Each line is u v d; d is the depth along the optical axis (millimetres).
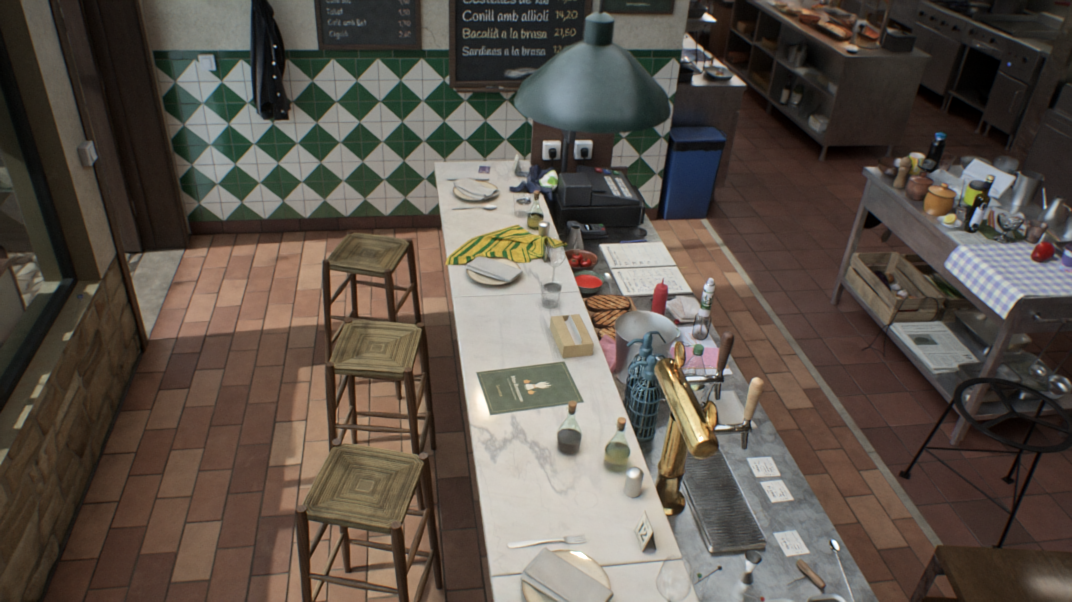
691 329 3026
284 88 4700
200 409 3831
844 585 2071
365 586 2530
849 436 3850
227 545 3168
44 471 3003
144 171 4787
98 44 4352
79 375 3387
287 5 4548
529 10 4736
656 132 5309
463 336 2710
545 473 2188
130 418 3760
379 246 3799
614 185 3734
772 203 6001
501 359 2611
